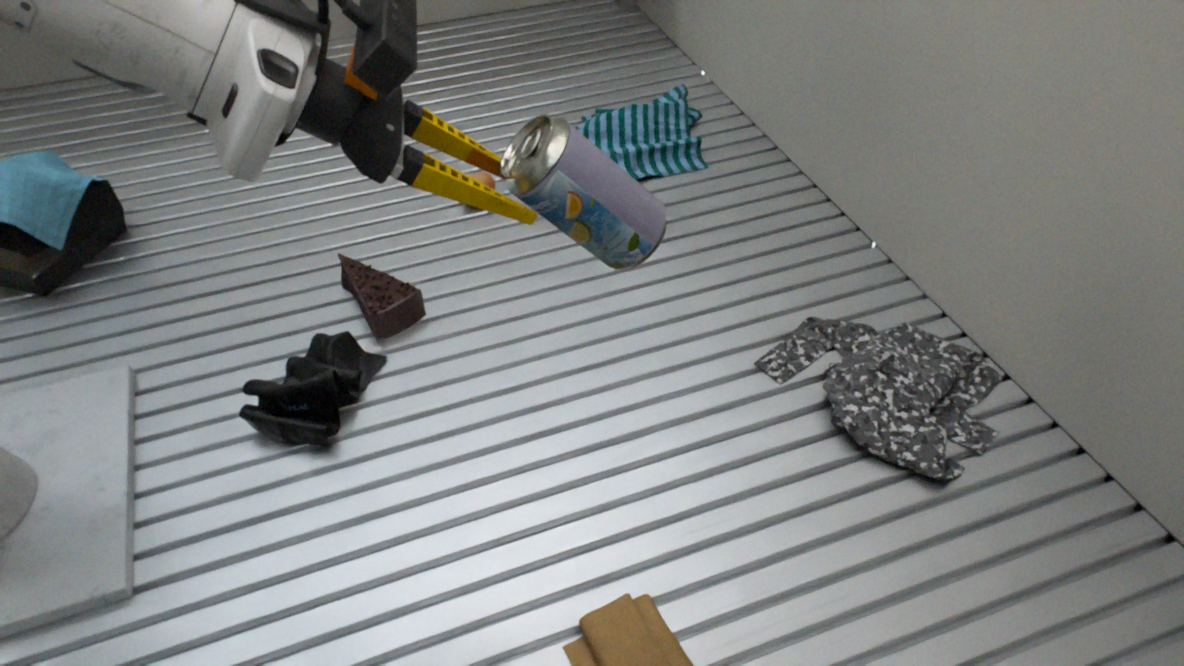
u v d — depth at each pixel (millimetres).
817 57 1230
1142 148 791
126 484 906
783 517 897
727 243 1223
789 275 1165
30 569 836
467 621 809
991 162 967
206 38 500
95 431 958
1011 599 834
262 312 1122
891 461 928
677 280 1160
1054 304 934
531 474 930
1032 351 982
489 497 909
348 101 556
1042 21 857
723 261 1189
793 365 1040
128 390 1002
